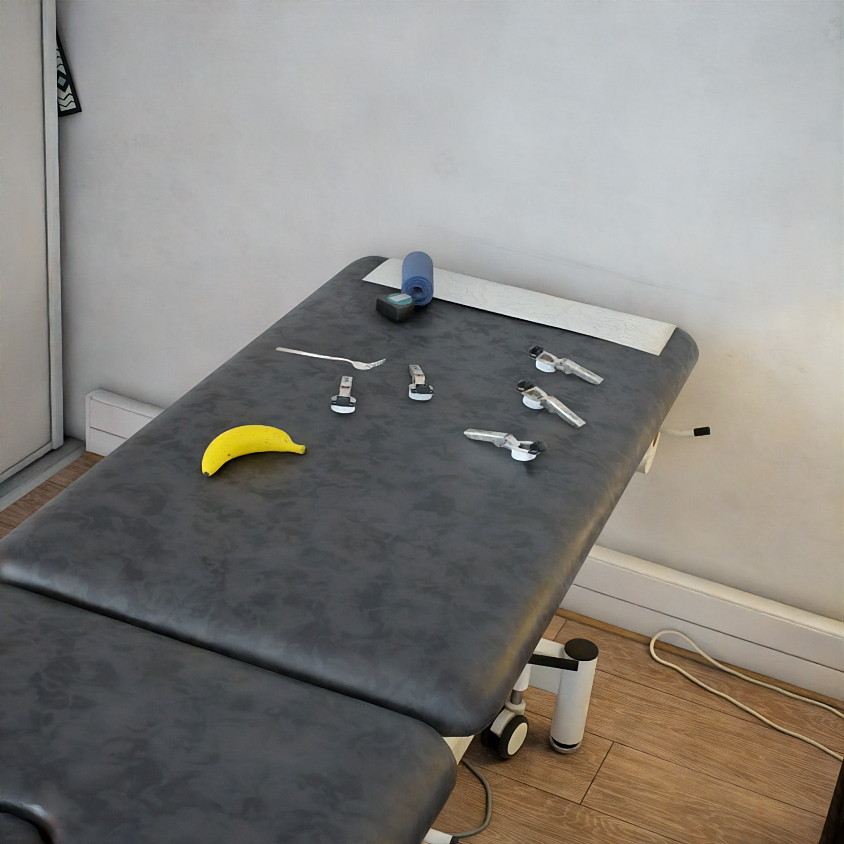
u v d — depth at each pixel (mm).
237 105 3019
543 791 2636
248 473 2061
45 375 3386
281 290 3152
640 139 2700
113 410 3412
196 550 1883
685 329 2810
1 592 1765
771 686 2958
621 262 2810
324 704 1638
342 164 2973
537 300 2684
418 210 2944
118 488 2000
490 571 1909
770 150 2612
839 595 2896
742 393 2813
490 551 1948
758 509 2895
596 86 2695
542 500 2076
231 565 1862
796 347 2734
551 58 2709
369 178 2960
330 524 1966
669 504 2971
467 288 2701
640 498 2993
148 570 1841
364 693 1720
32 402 3368
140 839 1394
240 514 1968
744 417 2831
